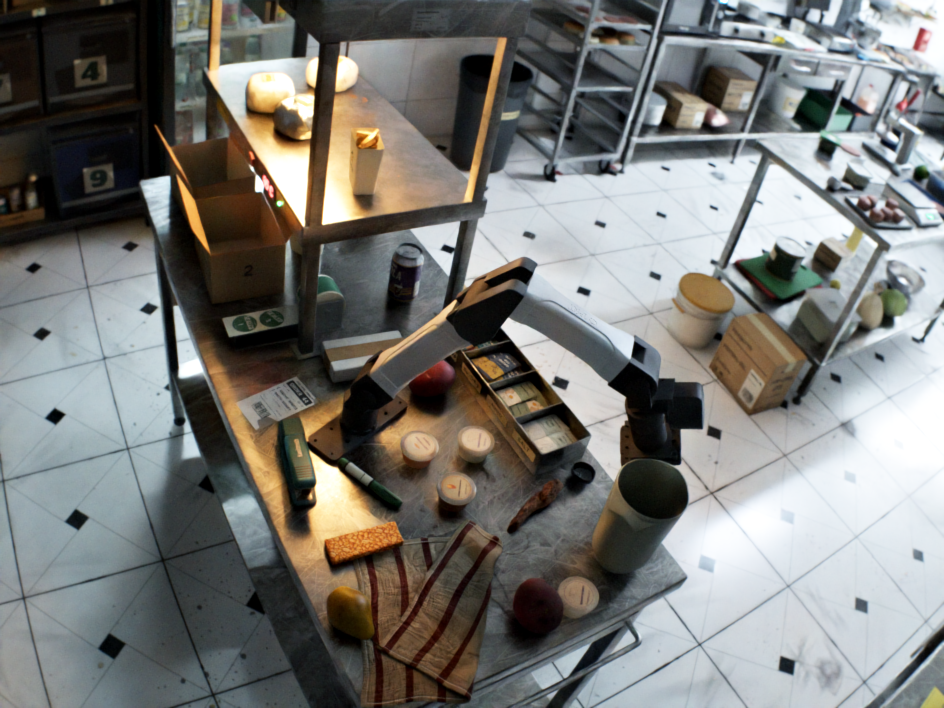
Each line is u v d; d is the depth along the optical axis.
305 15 1.072
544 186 4.048
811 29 4.735
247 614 1.988
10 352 2.506
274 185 1.365
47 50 2.439
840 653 2.173
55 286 2.813
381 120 1.626
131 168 2.998
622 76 4.625
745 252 3.957
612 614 1.167
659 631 2.169
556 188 4.056
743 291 3.202
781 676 2.091
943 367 3.554
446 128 4.256
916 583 2.433
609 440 2.733
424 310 1.645
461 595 1.148
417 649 1.067
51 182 3.147
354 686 1.008
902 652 2.194
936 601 2.377
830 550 2.501
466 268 1.545
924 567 2.496
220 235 1.689
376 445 1.346
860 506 2.689
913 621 2.298
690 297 3.073
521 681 1.728
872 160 3.105
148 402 2.476
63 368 2.506
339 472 1.287
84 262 2.952
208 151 1.823
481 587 1.157
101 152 2.862
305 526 1.194
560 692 1.591
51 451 2.237
